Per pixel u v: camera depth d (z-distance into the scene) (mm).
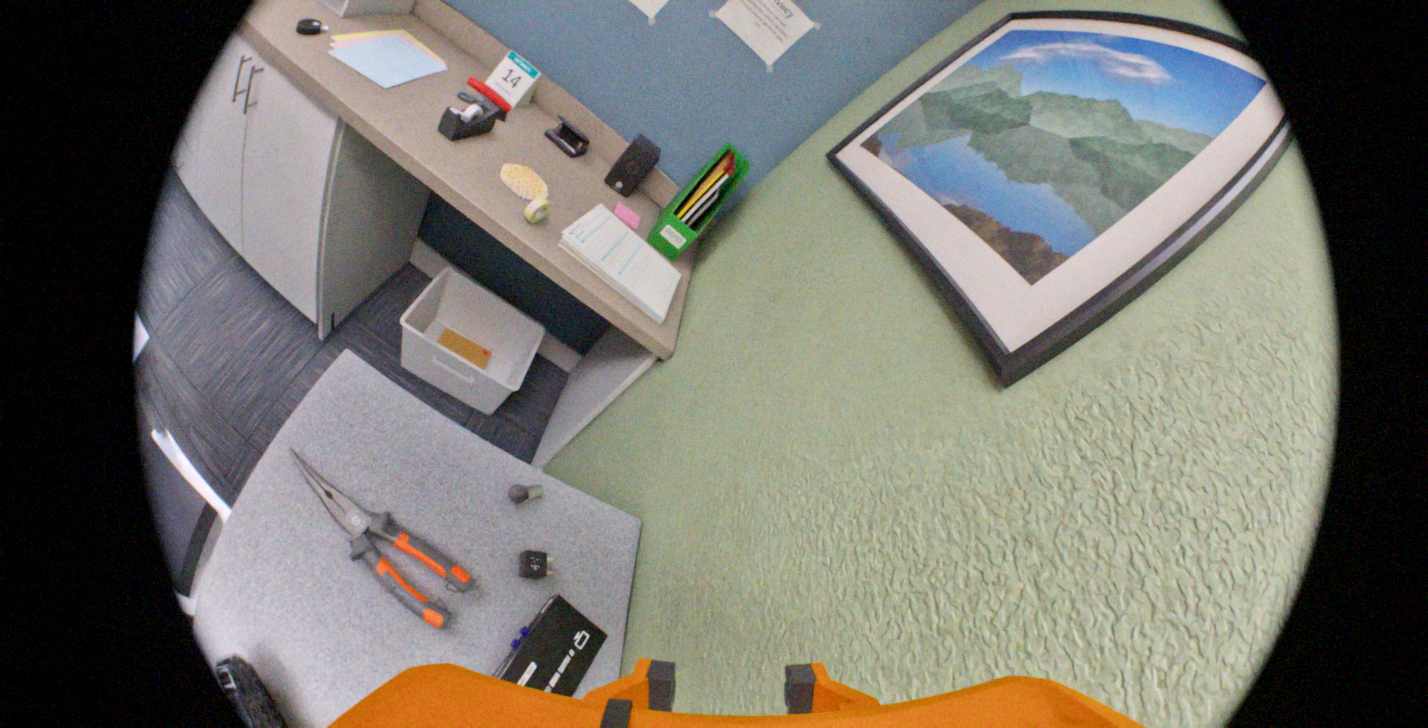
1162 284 176
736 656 291
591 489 762
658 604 406
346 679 165
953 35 711
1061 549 167
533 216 663
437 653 247
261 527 167
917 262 404
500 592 333
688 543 434
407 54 580
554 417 1421
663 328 839
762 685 256
